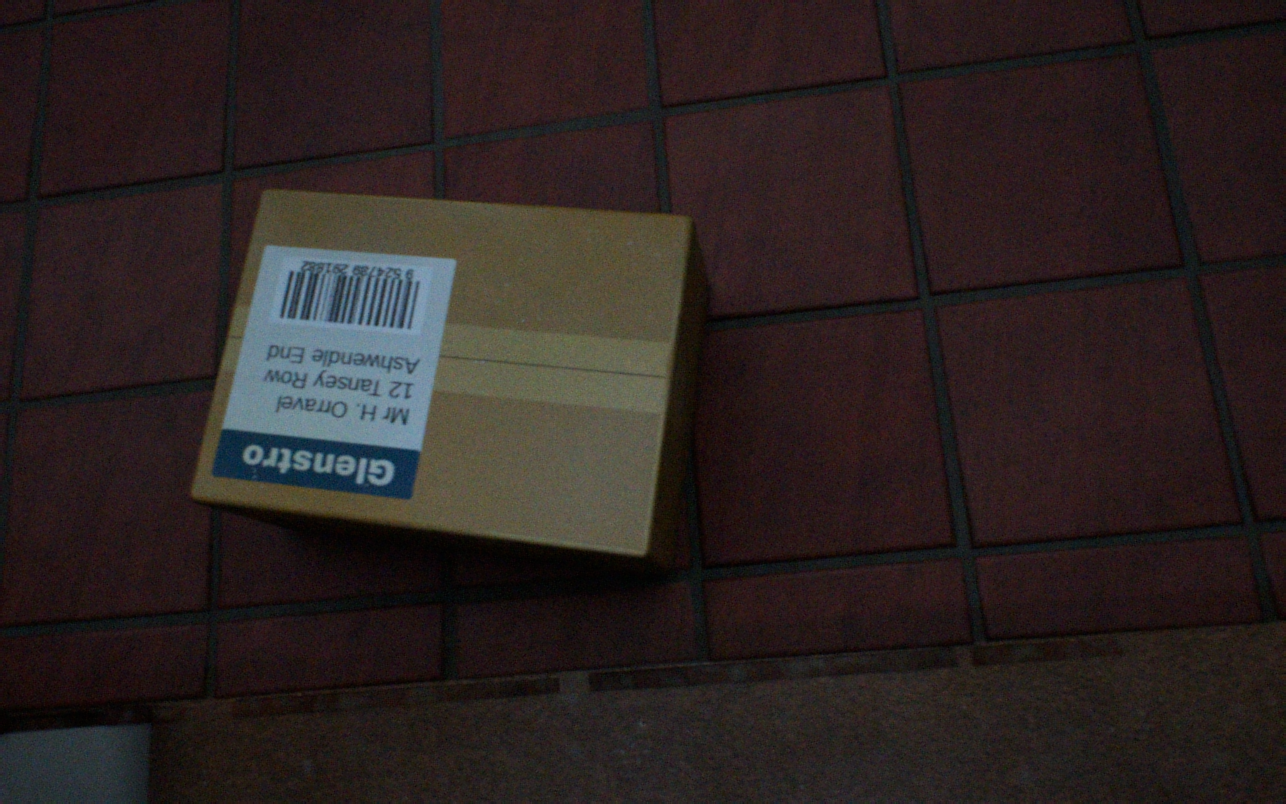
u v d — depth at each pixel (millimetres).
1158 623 598
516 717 640
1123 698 592
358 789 644
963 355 653
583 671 641
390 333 595
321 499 576
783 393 664
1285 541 598
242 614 684
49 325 760
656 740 625
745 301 683
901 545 630
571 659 644
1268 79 669
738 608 635
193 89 793
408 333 593
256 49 794
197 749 666
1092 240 659
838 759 607
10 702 691
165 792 662
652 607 644
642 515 546
